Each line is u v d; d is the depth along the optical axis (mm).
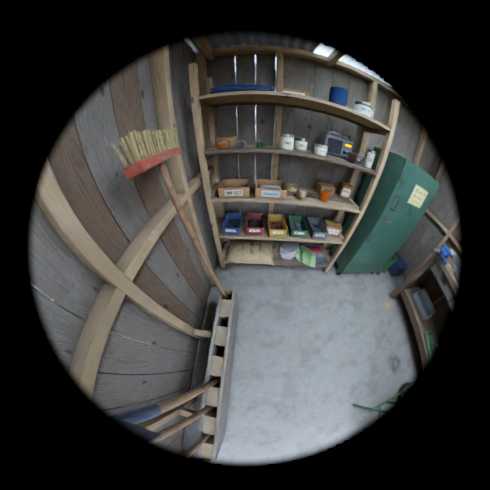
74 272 182
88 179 196
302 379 760
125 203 354
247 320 1164
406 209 674
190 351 838
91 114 119
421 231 988
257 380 790
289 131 844
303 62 388
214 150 696
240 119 809
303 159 999
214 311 1224
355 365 741
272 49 321
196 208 975
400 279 1280
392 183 609
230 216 1332
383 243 983
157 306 458
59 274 138
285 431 447
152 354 443
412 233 1165
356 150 823
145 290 473
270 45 305
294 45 266
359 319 1047
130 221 389
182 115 543
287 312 1201
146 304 396
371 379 593
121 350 287
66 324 129
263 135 895
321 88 524
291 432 432
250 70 499
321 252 1518
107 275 247
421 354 427
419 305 713
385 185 685
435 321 552
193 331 785
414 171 447
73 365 97
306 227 1146
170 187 381
